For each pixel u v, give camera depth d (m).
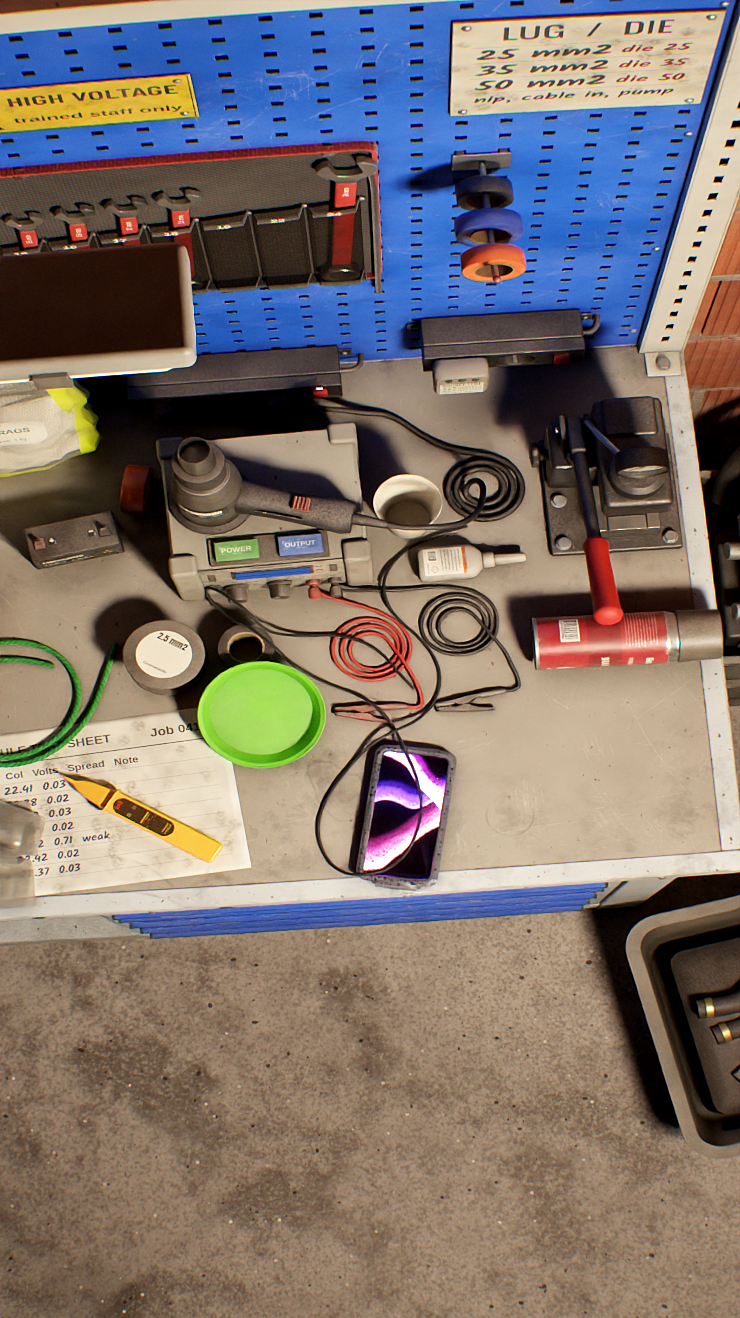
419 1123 3.669
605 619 2.628
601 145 2.304
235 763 2.865
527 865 2.858
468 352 2.807
